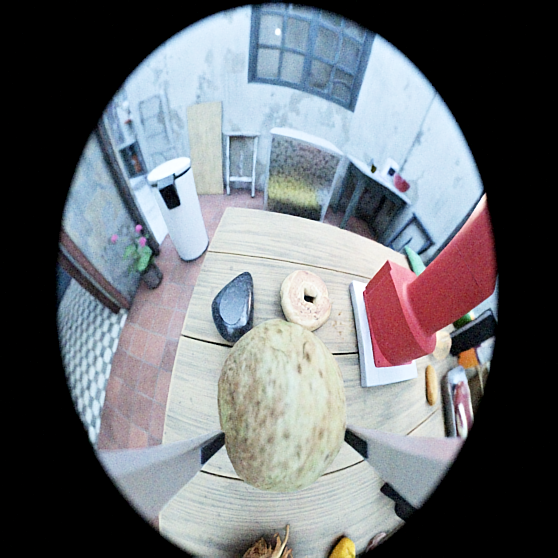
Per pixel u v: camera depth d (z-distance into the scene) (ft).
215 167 4.846
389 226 4.956
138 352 2.261
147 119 2.791
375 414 0.509
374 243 1.227
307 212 2.960
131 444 1.297
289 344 0.272
